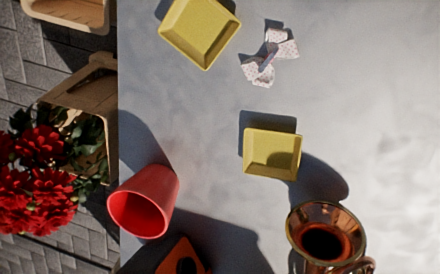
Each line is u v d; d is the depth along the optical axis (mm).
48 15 674
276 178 510
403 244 531
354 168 485
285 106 465
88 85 989
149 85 512
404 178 470
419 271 551
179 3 418
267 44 426
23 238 1963
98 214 1612
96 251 1795
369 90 420
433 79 392
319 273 525
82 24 663
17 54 1231
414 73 395
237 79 464
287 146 492
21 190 679
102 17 706
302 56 422
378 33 384
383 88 414
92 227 1687
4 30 1190
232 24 419
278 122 481
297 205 524
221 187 580
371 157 468
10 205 665
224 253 672
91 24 667
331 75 424
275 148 500
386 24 376
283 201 556
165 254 606
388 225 520
